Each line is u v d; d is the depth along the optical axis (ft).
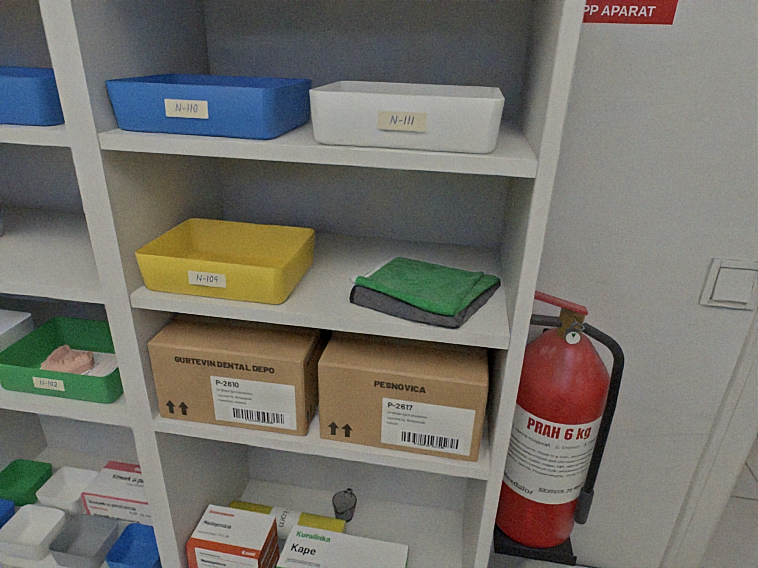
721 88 2.429
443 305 1.997
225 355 2.277
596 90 2.521
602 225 2.783
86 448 4.080
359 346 2.338
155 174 2.313
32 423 3.968
